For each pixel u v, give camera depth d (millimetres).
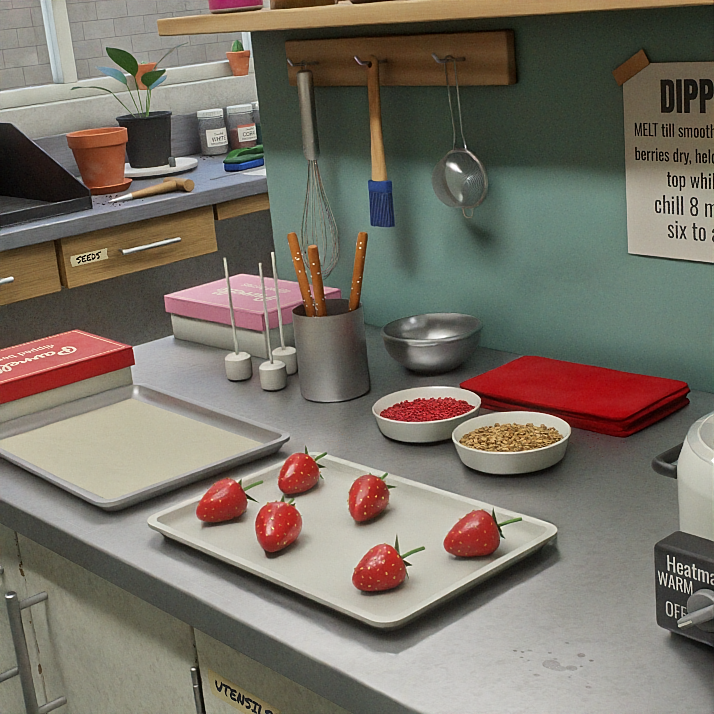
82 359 1451
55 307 3535
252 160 3313
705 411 1275
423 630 903
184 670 1075
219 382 1523
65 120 3468
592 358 1441
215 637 978
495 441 1200
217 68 3866
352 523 1082
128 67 3305
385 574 945
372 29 1569
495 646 873
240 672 1004
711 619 816
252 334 1608
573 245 1419
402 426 1245
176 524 1112
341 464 1187
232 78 3816
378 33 1563
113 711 1206
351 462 1186
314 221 1752
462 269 1560
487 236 1514
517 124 1434
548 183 1423
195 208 3066
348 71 1596
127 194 2980
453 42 1451
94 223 2844
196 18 1594
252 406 1424
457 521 1066
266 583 997
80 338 1544
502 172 1470
